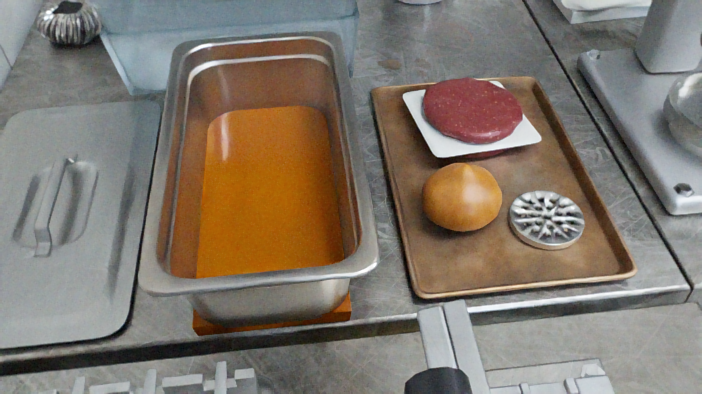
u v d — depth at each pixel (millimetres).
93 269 567
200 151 636
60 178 624
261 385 490
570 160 660
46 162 666
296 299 491
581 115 718
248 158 651
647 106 693
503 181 645
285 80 688
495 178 648
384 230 604
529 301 546
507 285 540
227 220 592
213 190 620
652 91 711
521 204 610
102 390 435
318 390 492
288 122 690
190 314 543
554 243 575
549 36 832
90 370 507
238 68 672
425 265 573
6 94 765
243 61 668
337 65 622
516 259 576
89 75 789
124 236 595
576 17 845
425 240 593
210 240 576
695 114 646
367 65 793
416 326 547
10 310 538
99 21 832
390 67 790
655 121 675
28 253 581
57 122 712
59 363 526
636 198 628
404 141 690
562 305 549
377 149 684
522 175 651
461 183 566
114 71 794
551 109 705
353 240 499
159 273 450
